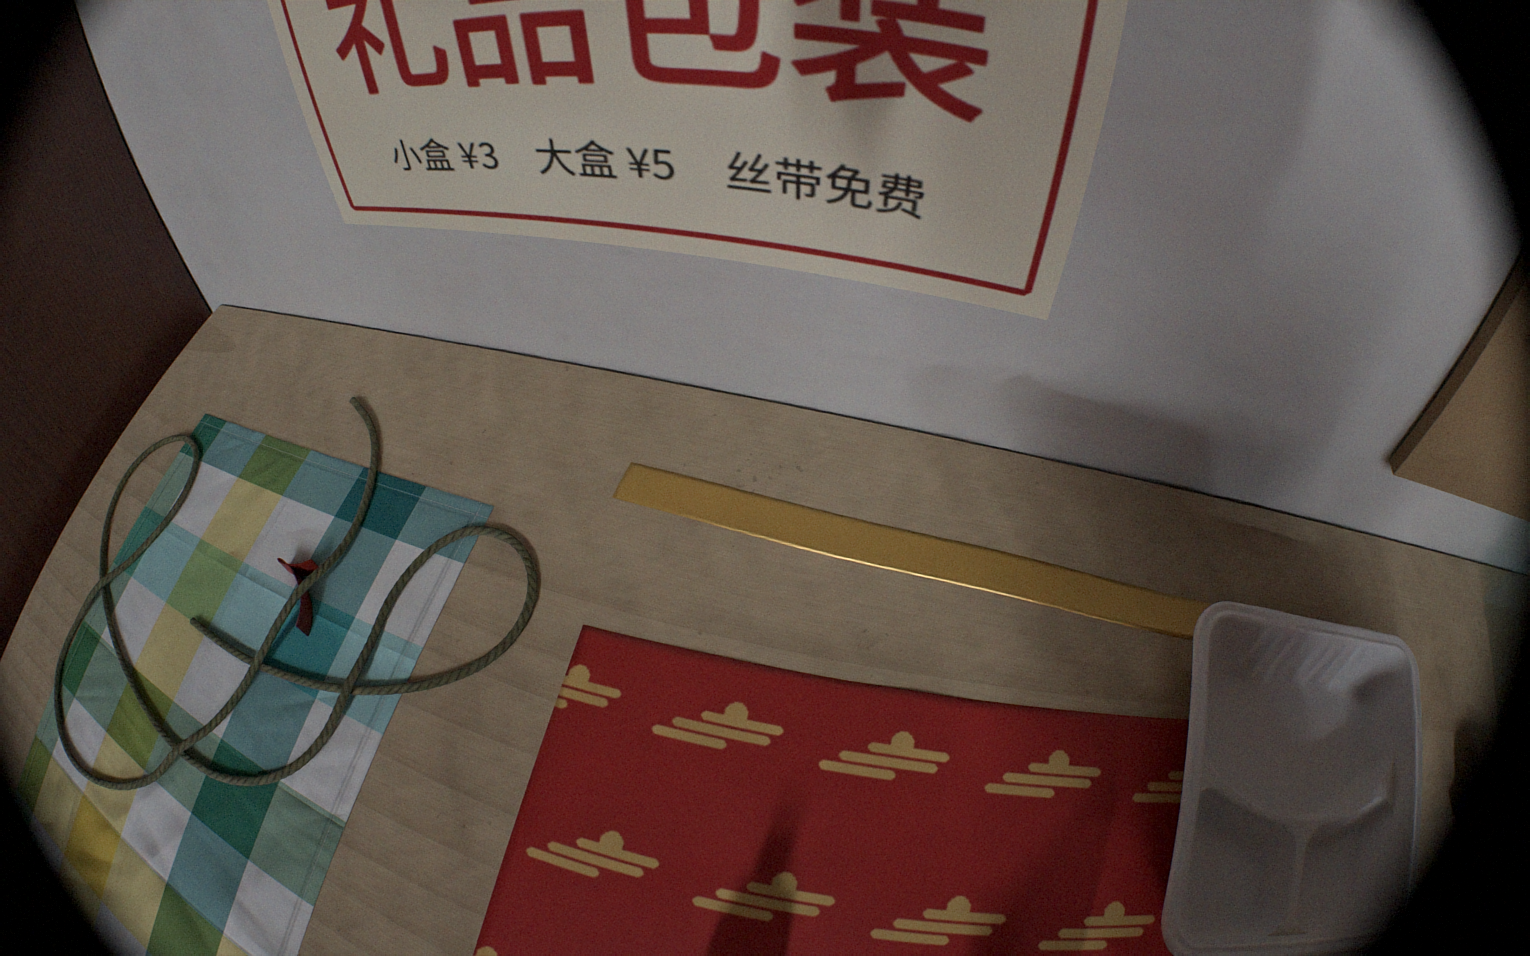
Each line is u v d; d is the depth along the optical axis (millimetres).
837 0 238
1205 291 284
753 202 327
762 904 264
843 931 254
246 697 317
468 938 251
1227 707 296
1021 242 299
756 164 310
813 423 422
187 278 516
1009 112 253
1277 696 294
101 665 319
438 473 410
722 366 428
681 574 366
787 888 268
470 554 375
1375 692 275
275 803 282
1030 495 385
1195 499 376
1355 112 185
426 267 431
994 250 307
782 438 416
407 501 397
